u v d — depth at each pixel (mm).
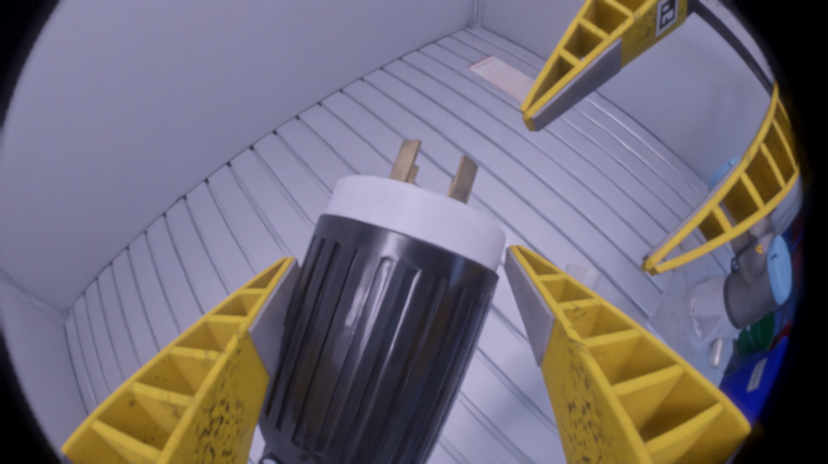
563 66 83
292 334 83
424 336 75
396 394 73
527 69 635
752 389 510
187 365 60
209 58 400
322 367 74
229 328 72
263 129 571
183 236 492
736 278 264
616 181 485
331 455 68
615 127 545
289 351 79
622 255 423
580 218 458
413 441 74
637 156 513
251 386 66
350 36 548
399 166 98
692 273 385
